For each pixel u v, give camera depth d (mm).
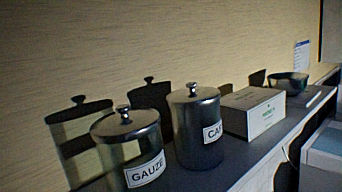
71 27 317
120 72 380
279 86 601
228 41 578
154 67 427
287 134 431
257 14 660
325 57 1093
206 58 527
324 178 866
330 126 1054
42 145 310
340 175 811
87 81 343
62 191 337
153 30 414
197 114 325
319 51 1130
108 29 355
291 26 844
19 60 279
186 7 463
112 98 376
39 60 295
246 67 655
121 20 368
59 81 315
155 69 429
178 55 465
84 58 335
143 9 394
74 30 320
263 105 438
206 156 347
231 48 591
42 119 306
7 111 277
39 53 293
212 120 336
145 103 424
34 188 310
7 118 278
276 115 482
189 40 481
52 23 299
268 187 877
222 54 567
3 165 281
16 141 288
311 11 977
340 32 1010
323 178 870
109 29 356
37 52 292
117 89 380
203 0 495
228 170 347
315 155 872
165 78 449
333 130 1014
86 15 329
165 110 460
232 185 311
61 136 327
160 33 426
